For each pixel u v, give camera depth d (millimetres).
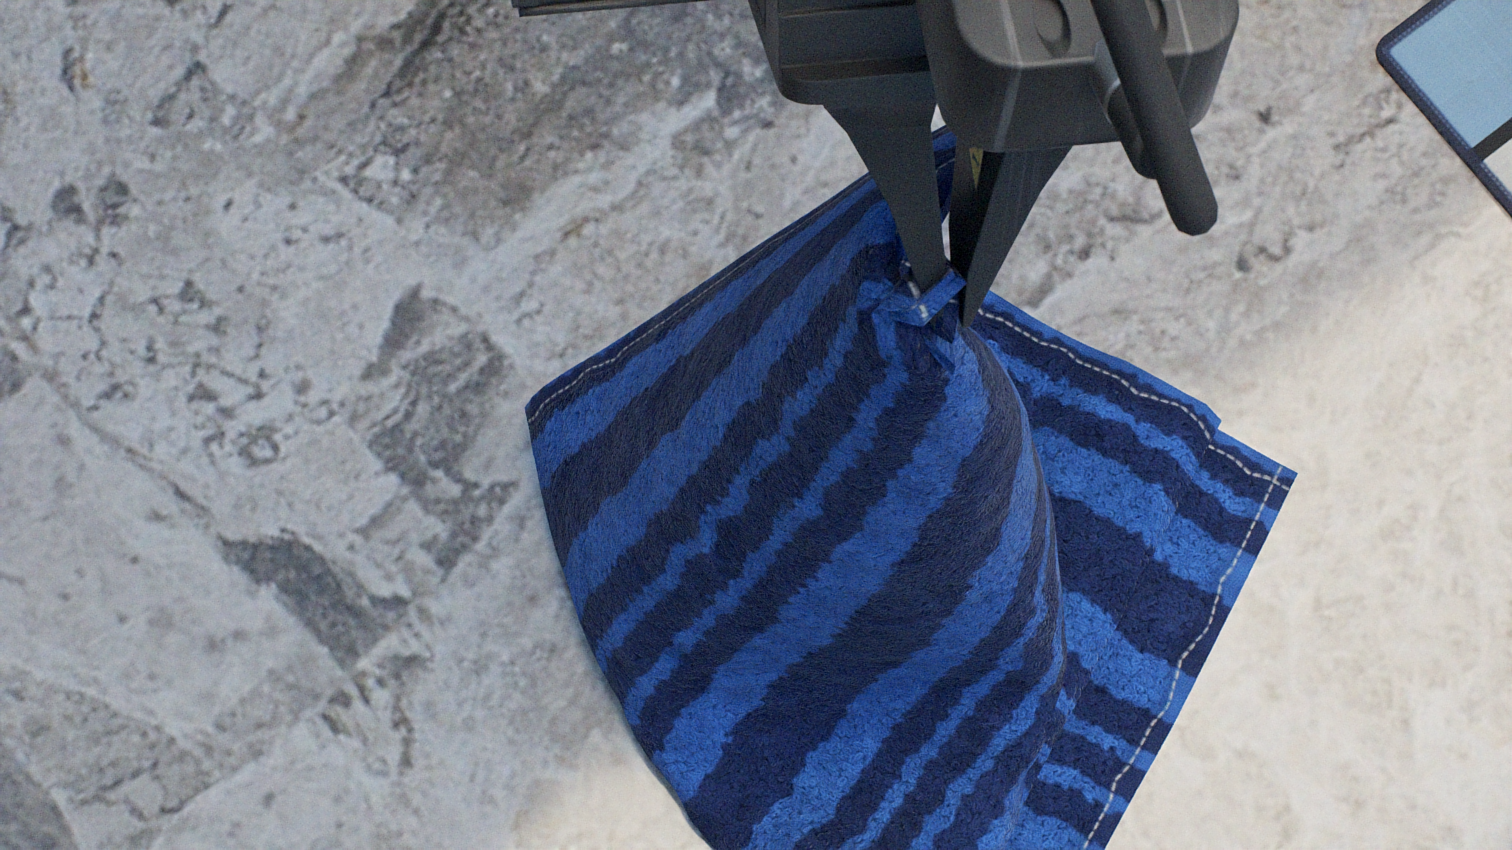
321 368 929
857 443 746
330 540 917
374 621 912
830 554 789
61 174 942
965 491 764
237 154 944
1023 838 894
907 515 769
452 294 934
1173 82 508
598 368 883
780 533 793
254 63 950
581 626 891
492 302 934
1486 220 941
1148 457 910
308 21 953
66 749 903
